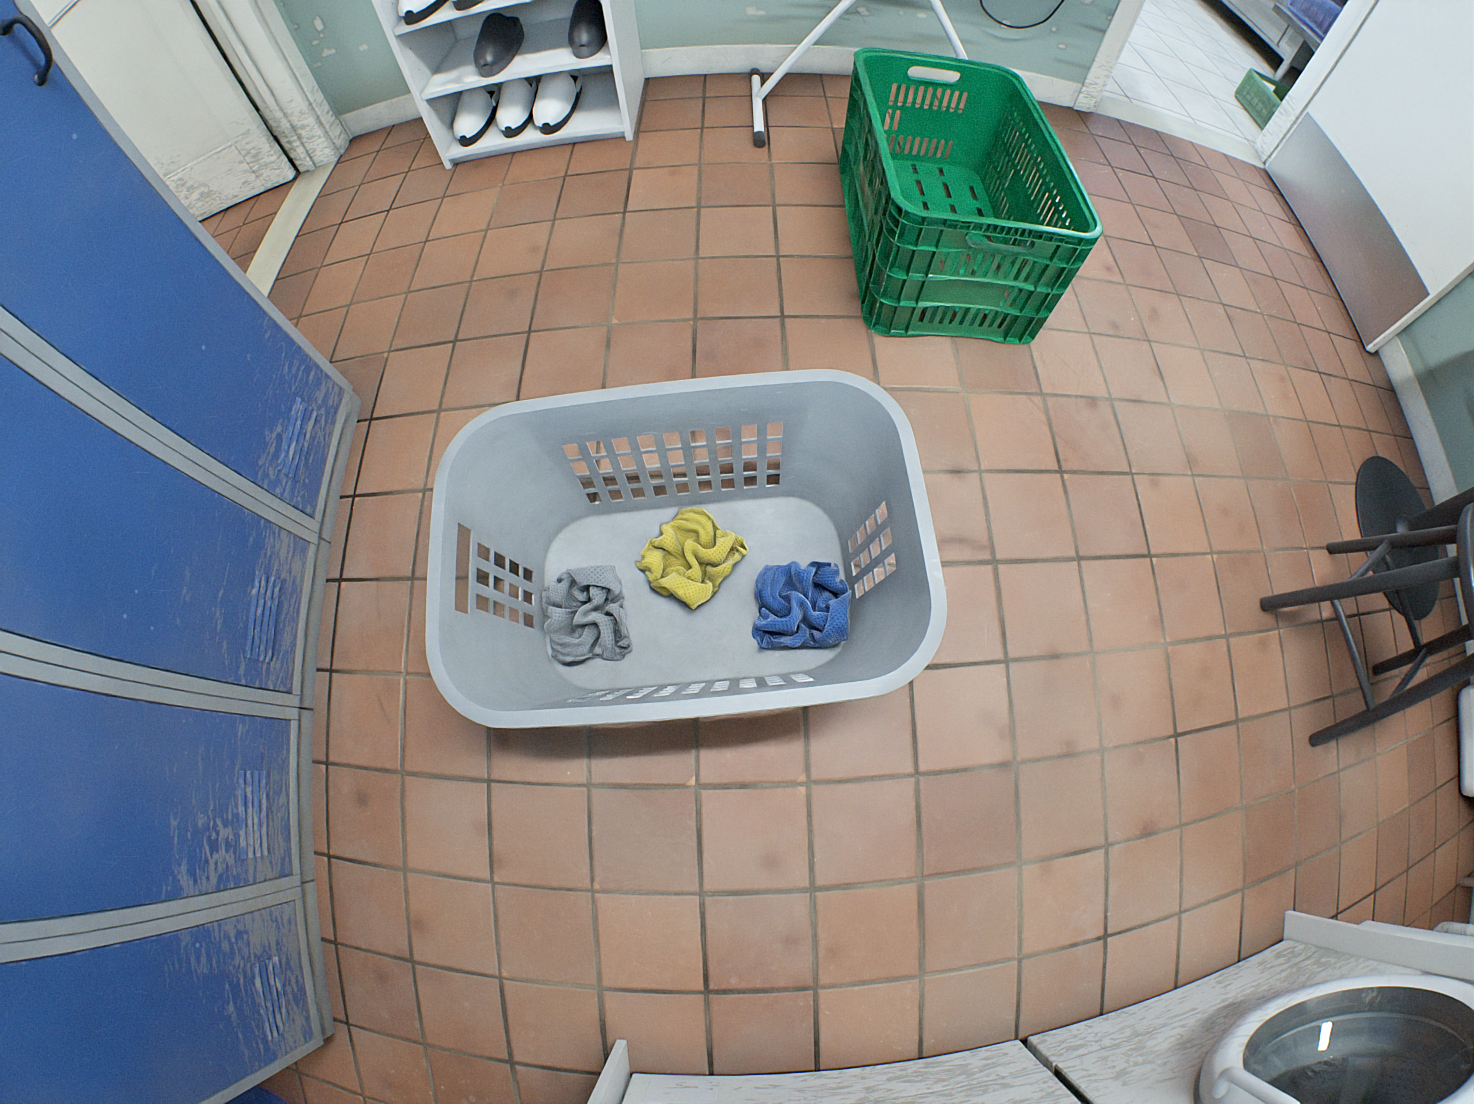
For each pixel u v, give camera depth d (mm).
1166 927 738
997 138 1050
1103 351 1056
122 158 331
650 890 769
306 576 824
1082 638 886
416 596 887
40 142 203
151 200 401
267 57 850
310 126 1112
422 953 716
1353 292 1126
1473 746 734
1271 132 1298
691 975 731
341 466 939
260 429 701
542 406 686
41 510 318
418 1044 663
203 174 1061
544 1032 690
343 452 944
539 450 757
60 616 342
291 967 603
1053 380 1028
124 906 345
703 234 1114
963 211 1139
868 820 805
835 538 924
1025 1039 691
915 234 809
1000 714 851
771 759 829
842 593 867
